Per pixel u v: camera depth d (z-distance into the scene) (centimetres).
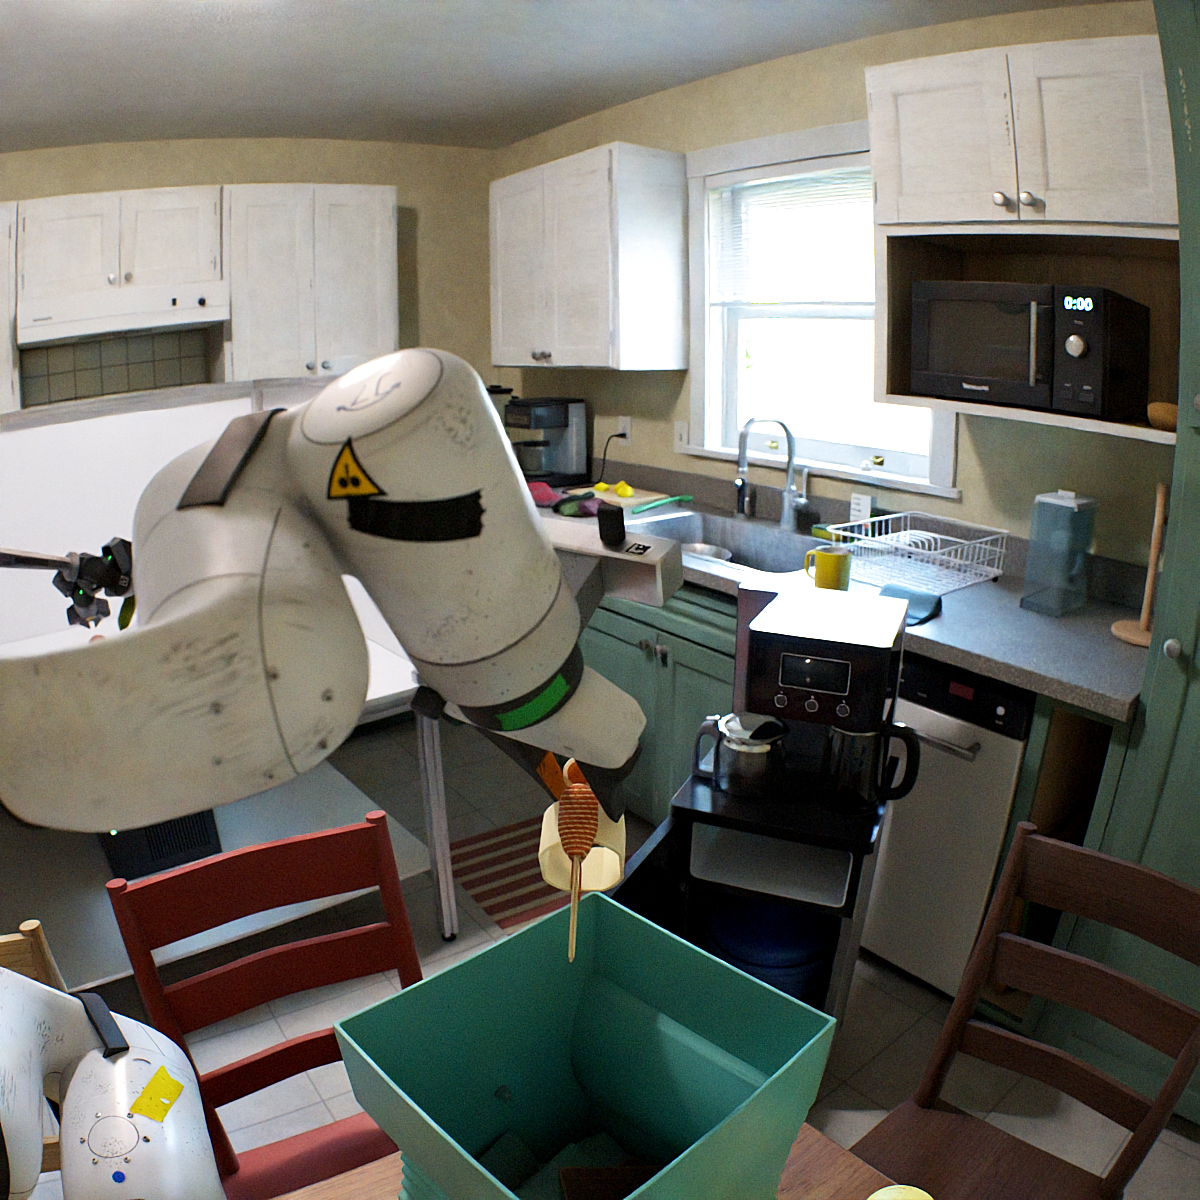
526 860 245.3
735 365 274.9
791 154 224.5
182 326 271.5
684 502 282.3
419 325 354.2
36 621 216.3
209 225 262.1
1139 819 123.7
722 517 265.6
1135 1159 72.3
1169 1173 109.9
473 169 348.4
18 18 132.3
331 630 24.2
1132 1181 111.4
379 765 303.7
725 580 198.1
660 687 230.7
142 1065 39.8
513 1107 60.2
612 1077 60.1
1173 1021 73.4
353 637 25.1
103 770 21.6
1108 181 120.9
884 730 131.1
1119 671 133.7
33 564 134.2
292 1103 150.2
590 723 37.9
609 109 286.1
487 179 353.7
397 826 220.7
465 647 32.4
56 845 198.9
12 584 209.2
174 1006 85.2
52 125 217.1
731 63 228.0
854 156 207.3
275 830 216.1
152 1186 31.7
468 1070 55.6
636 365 269.3
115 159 258.5
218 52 190.1
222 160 284.0
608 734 37.9
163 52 180.7
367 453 26.4
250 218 270.8
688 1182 38.3
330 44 199.3
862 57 196.3
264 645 22.7
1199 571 109.8
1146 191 114.9
